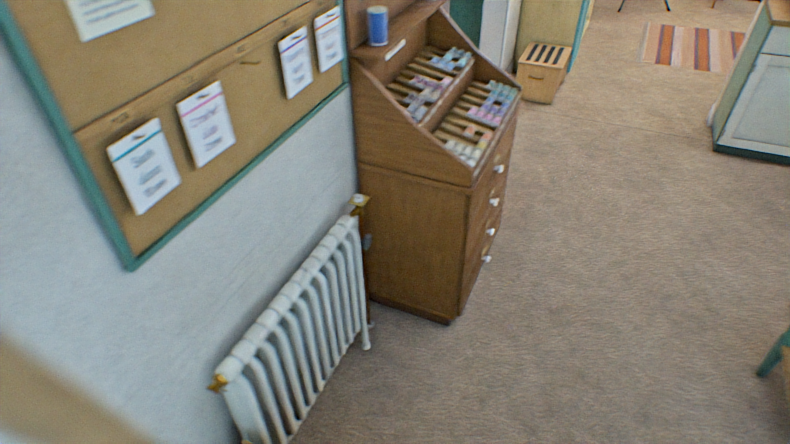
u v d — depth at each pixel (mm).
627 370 2103
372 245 2139
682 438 1884
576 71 4302
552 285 2464
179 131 1046
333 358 1886
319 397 2028
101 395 1055
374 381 2079
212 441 1488
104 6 831
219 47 1089
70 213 884
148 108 954
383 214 1997
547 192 3030
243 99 1203
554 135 3523
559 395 2020
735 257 2593
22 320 855
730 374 2084
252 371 1401
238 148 1232
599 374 2090
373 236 2102
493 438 1891
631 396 2014
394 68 1962
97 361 1022
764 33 2845
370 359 2159
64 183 859
